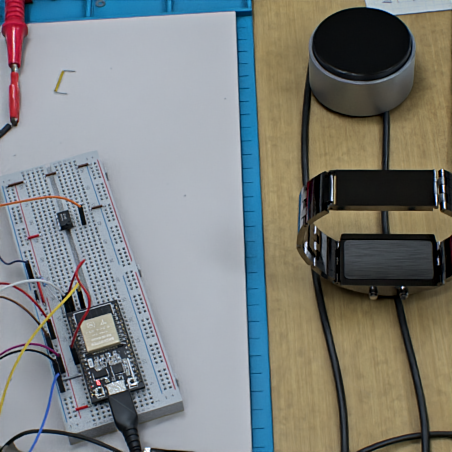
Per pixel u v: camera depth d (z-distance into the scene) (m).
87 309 0.605
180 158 0.717
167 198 0.701
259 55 0.774
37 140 0.732
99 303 0.650
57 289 0.632
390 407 0.624
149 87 0.752
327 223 0.694
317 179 0.625
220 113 0.736
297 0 0.801
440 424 0.617
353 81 0.716
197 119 0.735
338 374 0.632
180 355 0.639
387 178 0.616
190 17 0.786
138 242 0.683
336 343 0.647
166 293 0.662
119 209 0.698
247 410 0.618
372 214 0.696
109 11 0.800
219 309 0.655
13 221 0.685
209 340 0.644
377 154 0.721
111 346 0.627
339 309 0.660
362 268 0.653
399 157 0.719
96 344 0.626
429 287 0.646
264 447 0.611
